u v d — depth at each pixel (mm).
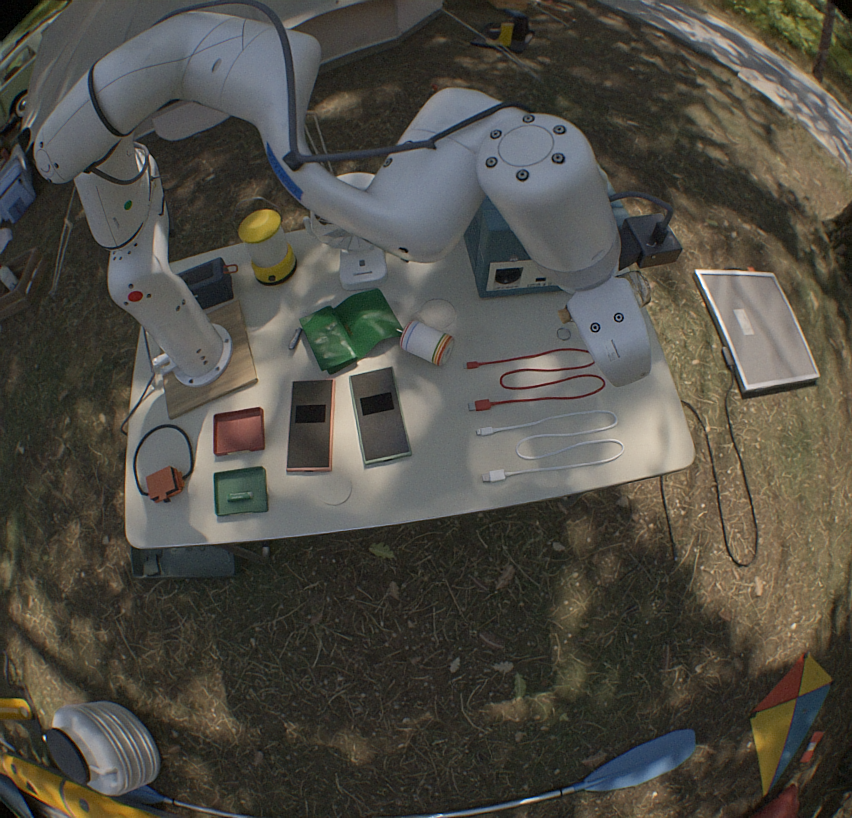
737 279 1738
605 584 1334
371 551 1367
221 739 1124
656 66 2648
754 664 1197
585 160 232
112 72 172
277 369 794
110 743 822
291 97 231
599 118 2169
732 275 1744
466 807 1069
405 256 312
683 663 1223
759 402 1557
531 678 1231
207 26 207
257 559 1217
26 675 1073
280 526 700
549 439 754
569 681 1228
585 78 2397
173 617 1268
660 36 3086
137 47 176
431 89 2033
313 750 1136
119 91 185
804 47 5044
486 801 1077
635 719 1167
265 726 1157
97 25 1382
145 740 1005
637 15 3193
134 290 514
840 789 725
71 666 1145
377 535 1389
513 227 293
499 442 751
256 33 221
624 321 350
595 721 1174
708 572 1335
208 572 1322
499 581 1338
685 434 758
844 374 1626
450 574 1350
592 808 1045
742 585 1311
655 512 1412
